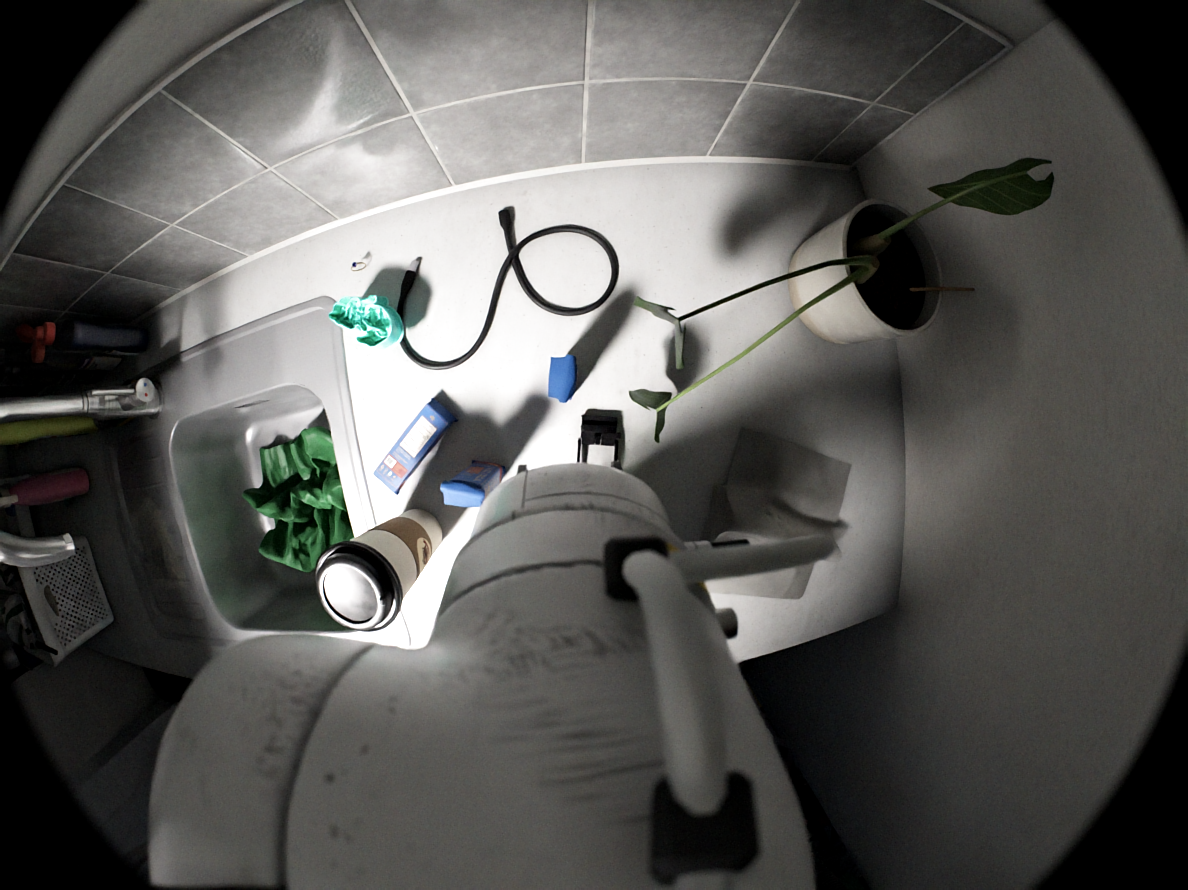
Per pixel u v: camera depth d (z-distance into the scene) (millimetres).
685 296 431
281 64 153
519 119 305
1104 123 84
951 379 364
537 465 445
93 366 337
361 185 344
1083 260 161
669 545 97
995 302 277
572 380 324
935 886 246
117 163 136
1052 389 227
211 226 295
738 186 419
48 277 174
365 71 194
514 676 56
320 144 257
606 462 447
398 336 385
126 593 438
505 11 174
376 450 435
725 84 273
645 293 429
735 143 378
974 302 305
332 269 409
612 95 287
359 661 56
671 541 100
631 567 60
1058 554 224
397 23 160
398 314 386
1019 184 160
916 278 331
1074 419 205
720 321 436
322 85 190
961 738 318
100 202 156
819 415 452
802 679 822
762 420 450
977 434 335
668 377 440
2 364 168
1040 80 120
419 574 359
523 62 230
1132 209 95
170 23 71
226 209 282
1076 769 131
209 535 475
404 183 367
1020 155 184
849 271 307
